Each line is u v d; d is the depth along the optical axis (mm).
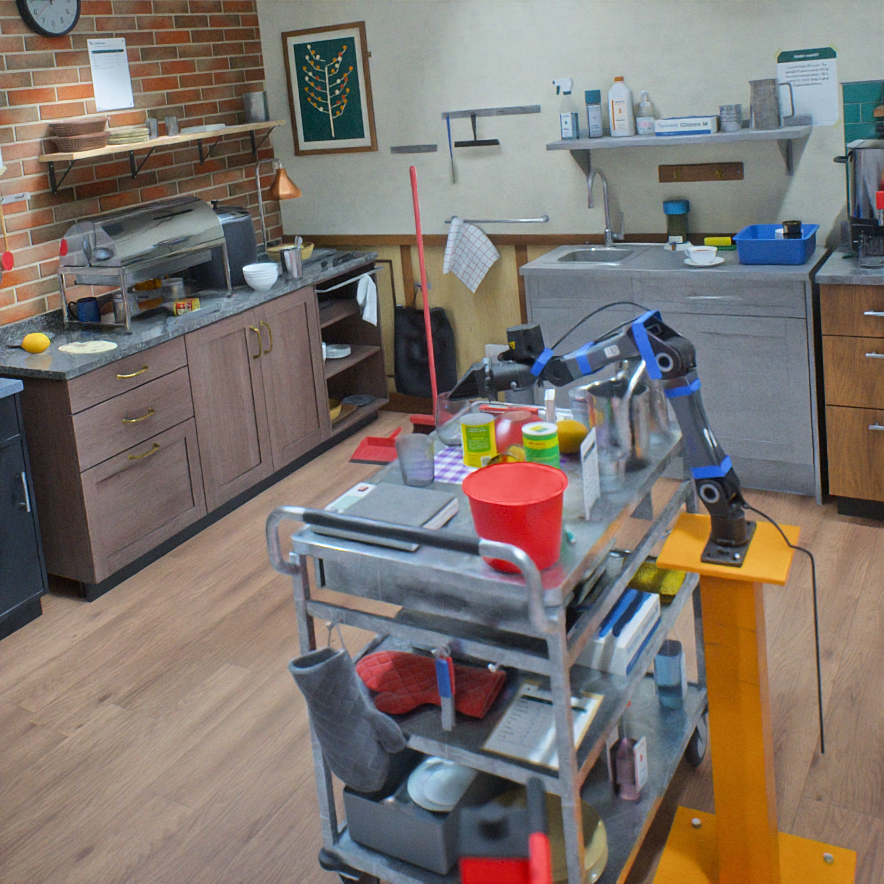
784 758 2515
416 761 2352
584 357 2137
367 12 5025
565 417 2559
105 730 2915
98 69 4456
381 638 1903
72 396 3513
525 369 2243
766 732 2050
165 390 3887
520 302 4837
